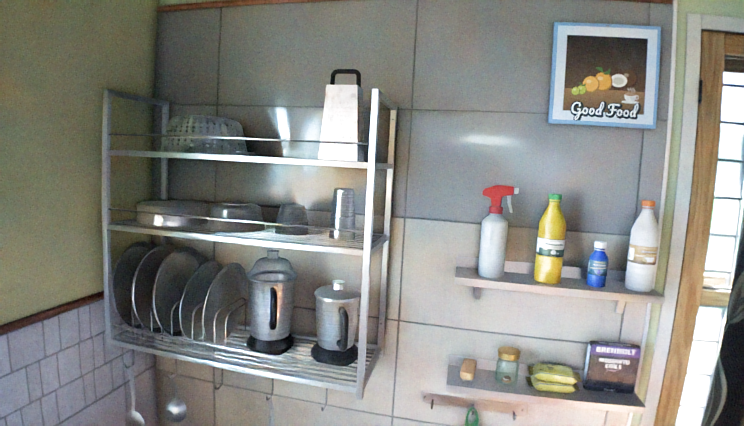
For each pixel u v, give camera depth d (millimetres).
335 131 1139
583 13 1066
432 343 1226
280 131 1275
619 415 1125
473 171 1162
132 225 1151
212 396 1407
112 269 1246
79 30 1056
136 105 1294
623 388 1065
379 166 1012
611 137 1077
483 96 1140
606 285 1060
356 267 1257
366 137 1219
